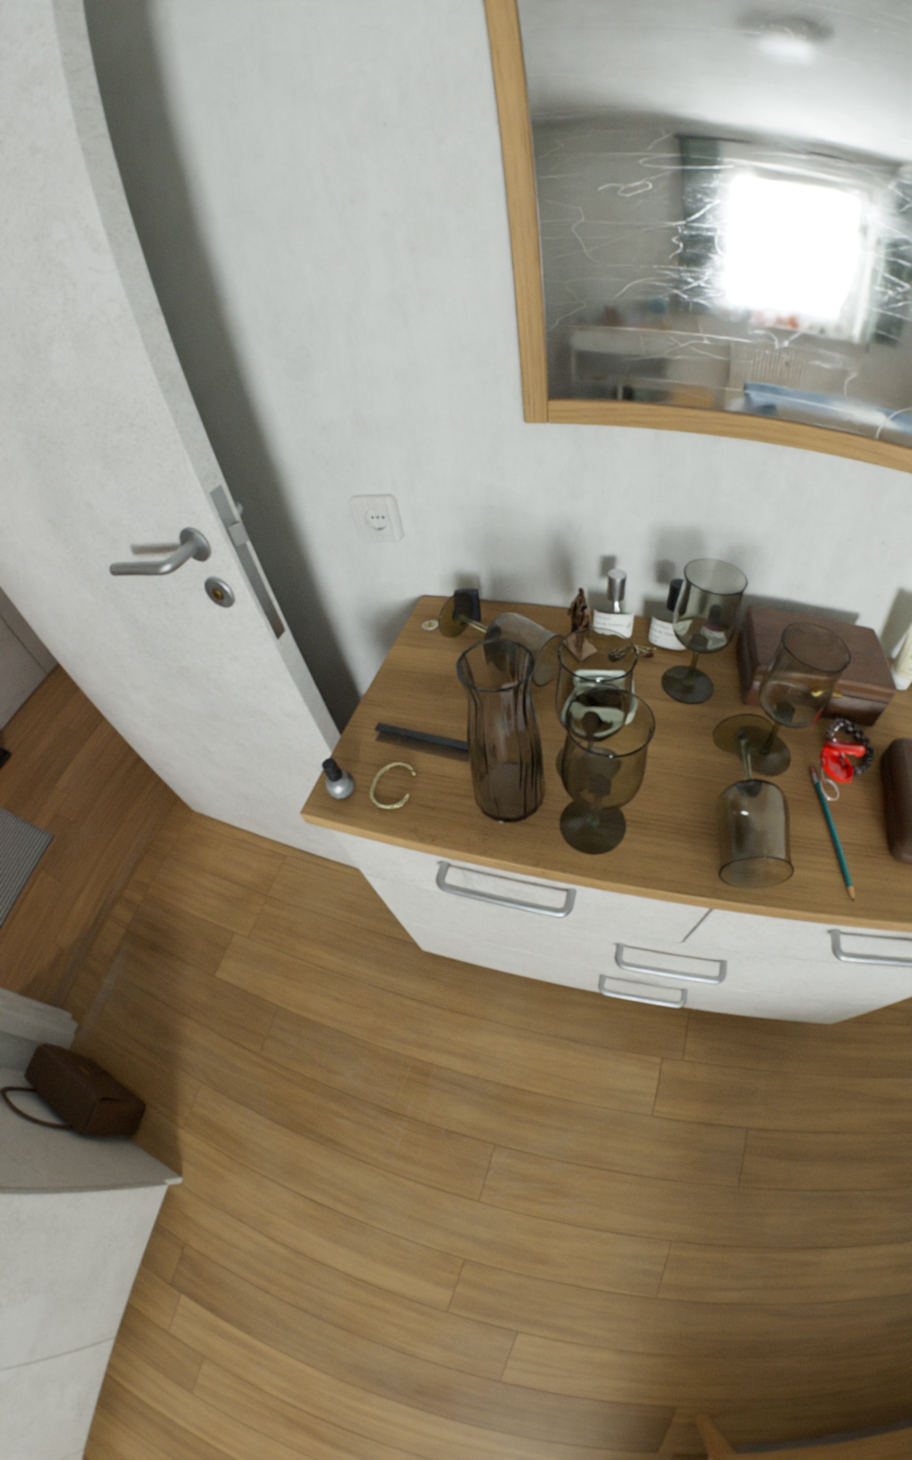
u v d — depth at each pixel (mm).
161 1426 360
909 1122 753
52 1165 578
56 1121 760
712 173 280
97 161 203
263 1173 875
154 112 267
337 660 1056
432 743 631
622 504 621
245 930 1294
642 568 689
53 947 1268
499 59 224
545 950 820
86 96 146
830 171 234
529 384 511
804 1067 909
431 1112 967
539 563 735
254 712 853
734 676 651
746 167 264
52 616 844
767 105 204
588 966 840
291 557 855
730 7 126
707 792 542
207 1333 586
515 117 274
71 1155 660
